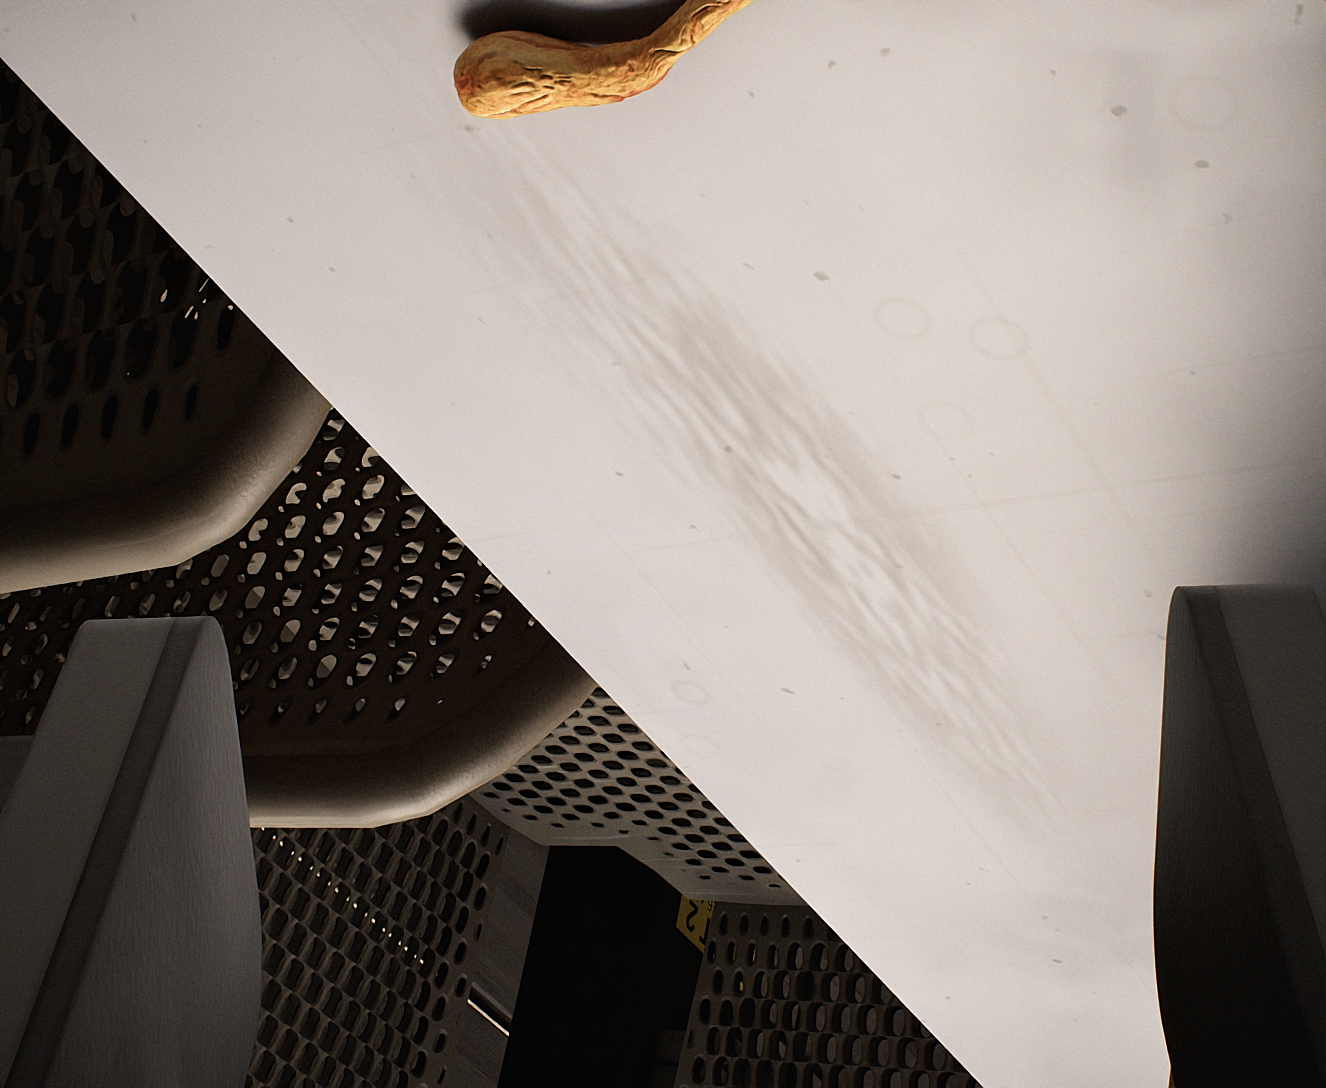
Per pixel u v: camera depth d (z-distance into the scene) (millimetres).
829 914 397
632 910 1266
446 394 299
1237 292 244
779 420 284
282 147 267
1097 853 353
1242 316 247
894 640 319
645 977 1242
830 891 390
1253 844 102
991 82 229
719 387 282
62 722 115
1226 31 215
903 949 401
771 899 1092
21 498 494
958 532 293
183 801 117
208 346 467
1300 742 108
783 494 297
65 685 117
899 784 352
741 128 244
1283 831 103
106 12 256
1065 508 283
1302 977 95
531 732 541
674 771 1017
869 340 267
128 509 467
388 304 286
